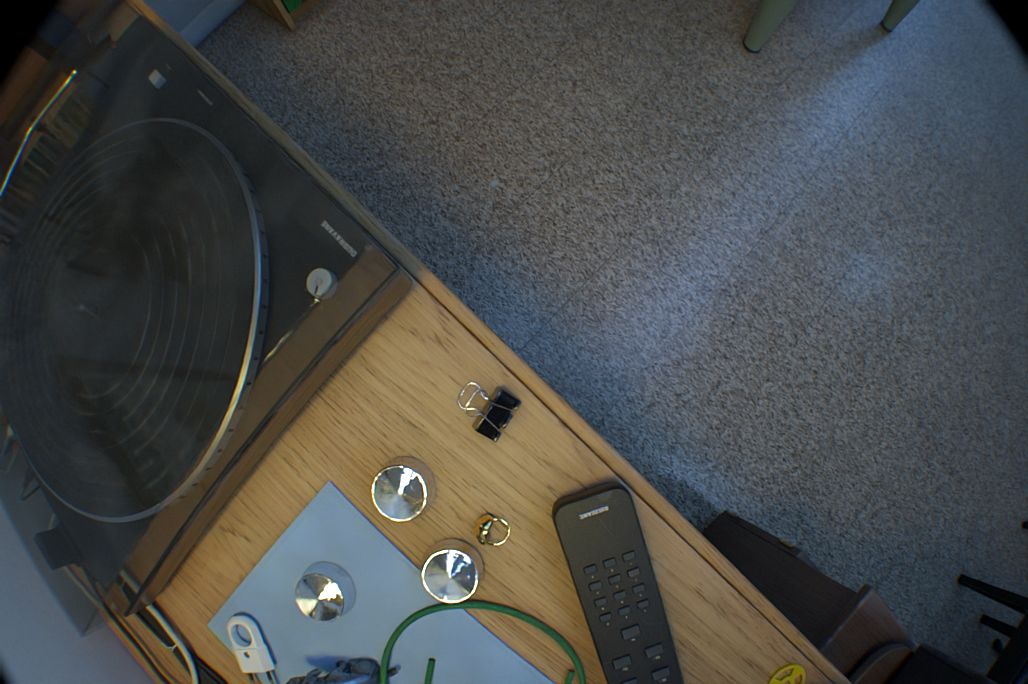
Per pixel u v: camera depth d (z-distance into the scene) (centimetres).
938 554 115.1
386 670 34.6
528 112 119.2
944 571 114.9
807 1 121.6
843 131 119.6
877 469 116.1
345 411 36.6
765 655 36.0
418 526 36.4
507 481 36.5
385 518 36.4
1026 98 121.8
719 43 120.4
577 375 116.9
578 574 33.8
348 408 36.7
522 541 36.3
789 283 117.8
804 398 116.8
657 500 36.4
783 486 116.0
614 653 33.6
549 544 36.3
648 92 119.6
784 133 119.4
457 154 118.8
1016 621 113.7
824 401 116.7
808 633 56.2
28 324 28.6
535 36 120.2
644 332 117.2
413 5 120.7
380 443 36.6
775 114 119.6
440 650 35.7
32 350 28.5
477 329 36.8
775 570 74.3
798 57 120.5
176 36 38.0
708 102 119.6
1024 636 75.2
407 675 35.6
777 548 78.8
